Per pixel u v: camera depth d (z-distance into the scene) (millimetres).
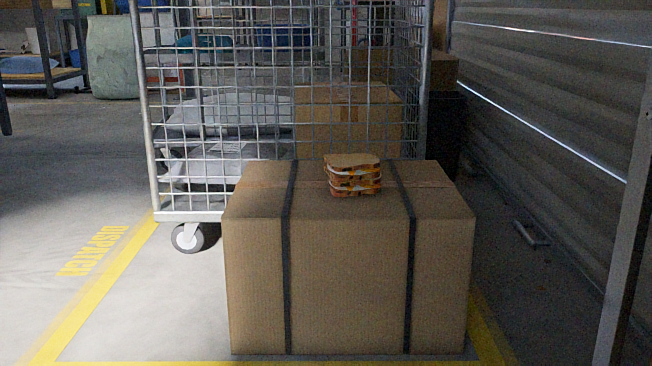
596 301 1336
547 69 1685
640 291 1172
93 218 1869
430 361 1113
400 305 1095
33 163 2524
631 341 1177
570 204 1516
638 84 1202
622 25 1273
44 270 1504
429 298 1089
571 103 1520
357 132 1488
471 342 1176
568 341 1178
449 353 1133
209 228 1782
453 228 1038
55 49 6576
